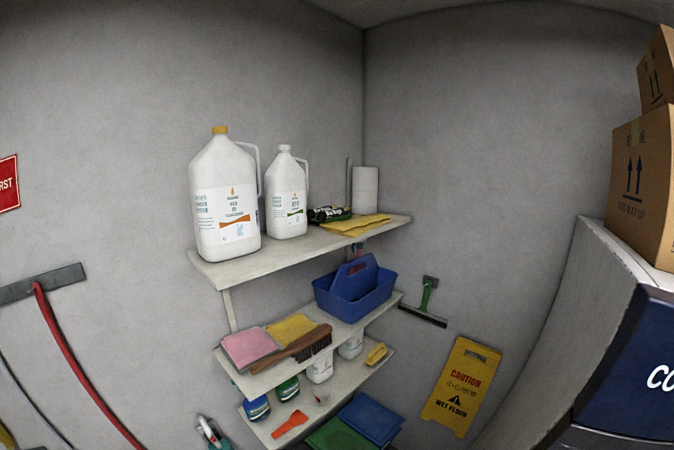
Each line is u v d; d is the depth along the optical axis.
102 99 0.359
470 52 0.644
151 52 0.406
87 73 0.301
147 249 0.542
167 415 0.619
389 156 1.009
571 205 0.550
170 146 0.532
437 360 1.041
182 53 0.468
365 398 1.417
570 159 0.520
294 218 0.708
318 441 1.109
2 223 0.204
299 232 0.734
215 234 0.520
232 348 0.696
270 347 0.723
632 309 0.137
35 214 0.287
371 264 1.064
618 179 0.308
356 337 1.129
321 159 0.927
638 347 0.112
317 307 1.002
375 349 1.118
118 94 0.386
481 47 0.609
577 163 0.505
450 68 0.719
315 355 0.734
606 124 0.390
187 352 0.671
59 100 0.268
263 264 0.539
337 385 0.999
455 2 0.574
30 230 0.279
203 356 0.717
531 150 0.611
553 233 0.613
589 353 0.223
